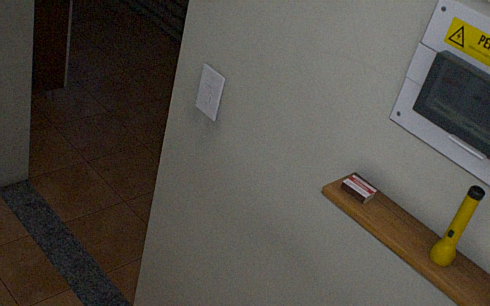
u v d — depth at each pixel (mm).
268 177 1402
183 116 1579
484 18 888
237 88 1403
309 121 1268
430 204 1106
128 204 2827
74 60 3734
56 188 2811
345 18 1140
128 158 3094
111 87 3582
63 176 2885
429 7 1013
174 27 4363
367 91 1145
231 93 1423
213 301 1690
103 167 2998
